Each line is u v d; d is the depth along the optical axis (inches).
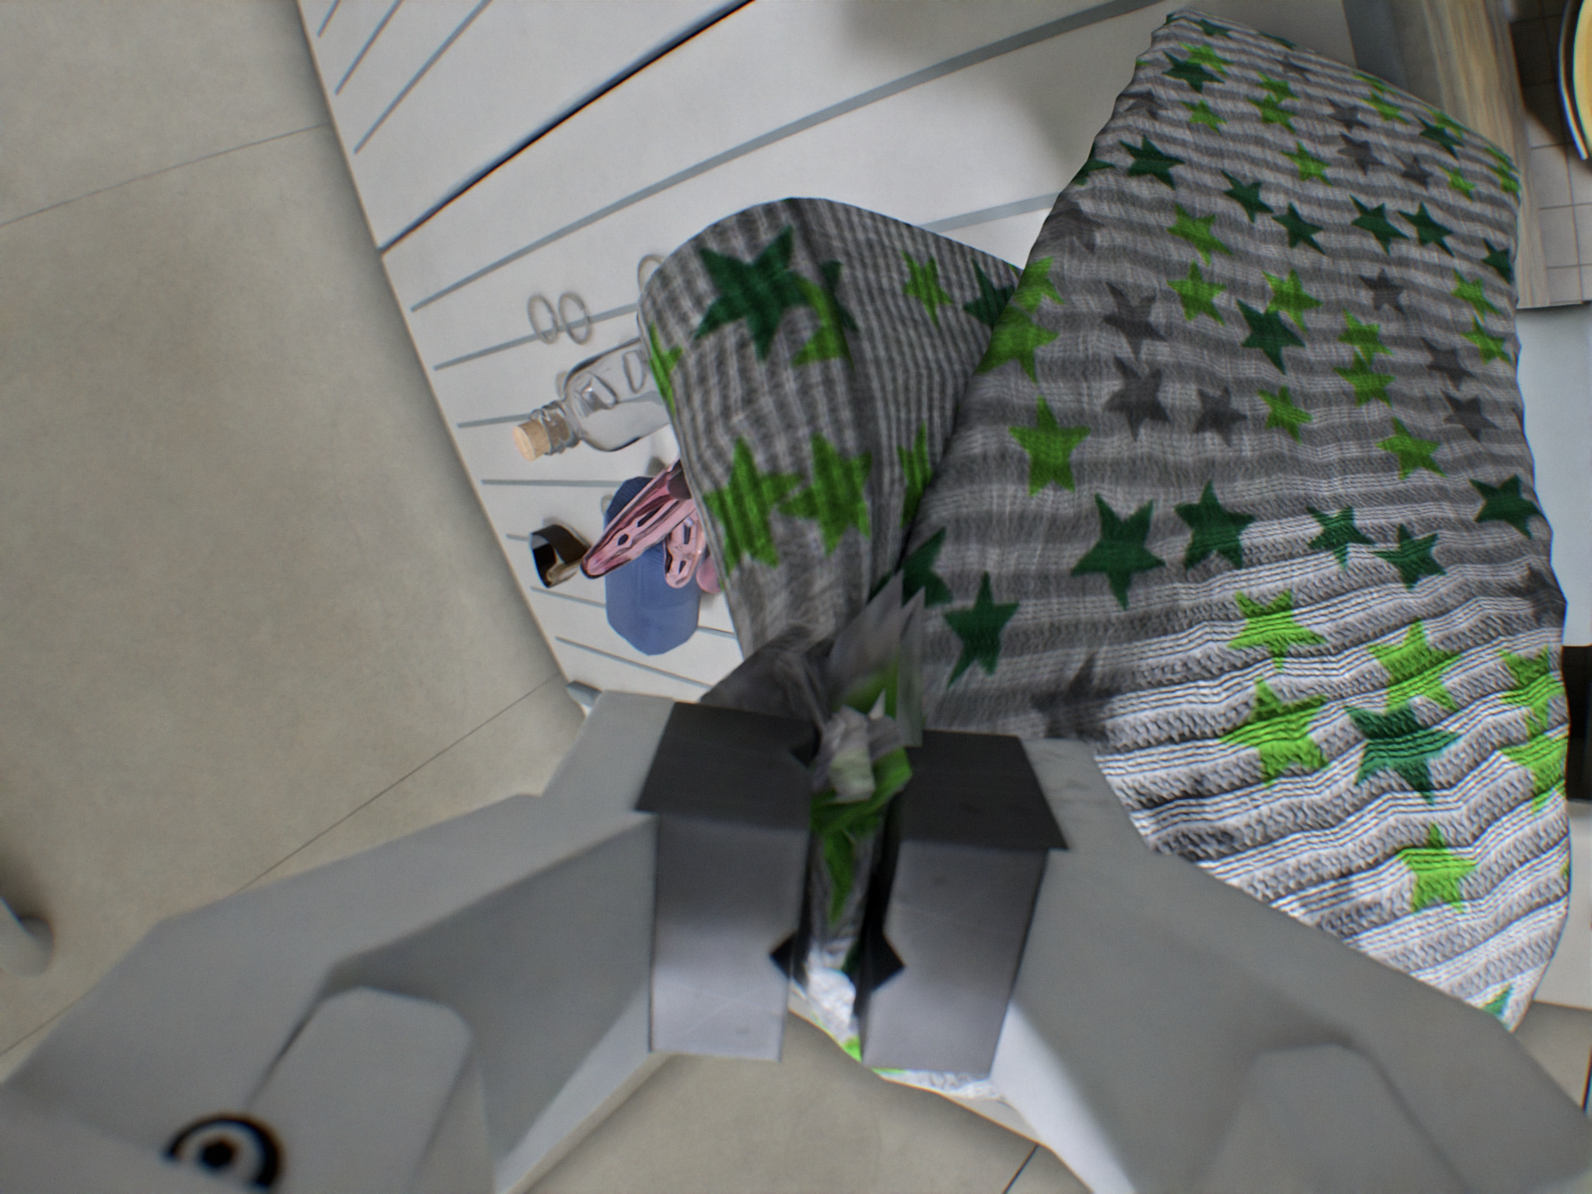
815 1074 28.83
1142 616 3.35
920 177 11.14
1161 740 3.04
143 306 19.07
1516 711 3.15
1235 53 6.11
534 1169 25.79
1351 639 3.42
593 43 13.87
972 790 2.02
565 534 22.03
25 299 16.56
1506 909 2.79
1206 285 4.49
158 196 19.22
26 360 16.64
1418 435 4.38
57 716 16.84
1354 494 4.03
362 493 24.01
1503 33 18.58
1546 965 2.81
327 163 23.00
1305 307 4.76
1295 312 4.70
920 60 10.36
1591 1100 18.62
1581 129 22.33
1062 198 4.44
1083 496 3.46
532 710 28.02
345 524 23.57
